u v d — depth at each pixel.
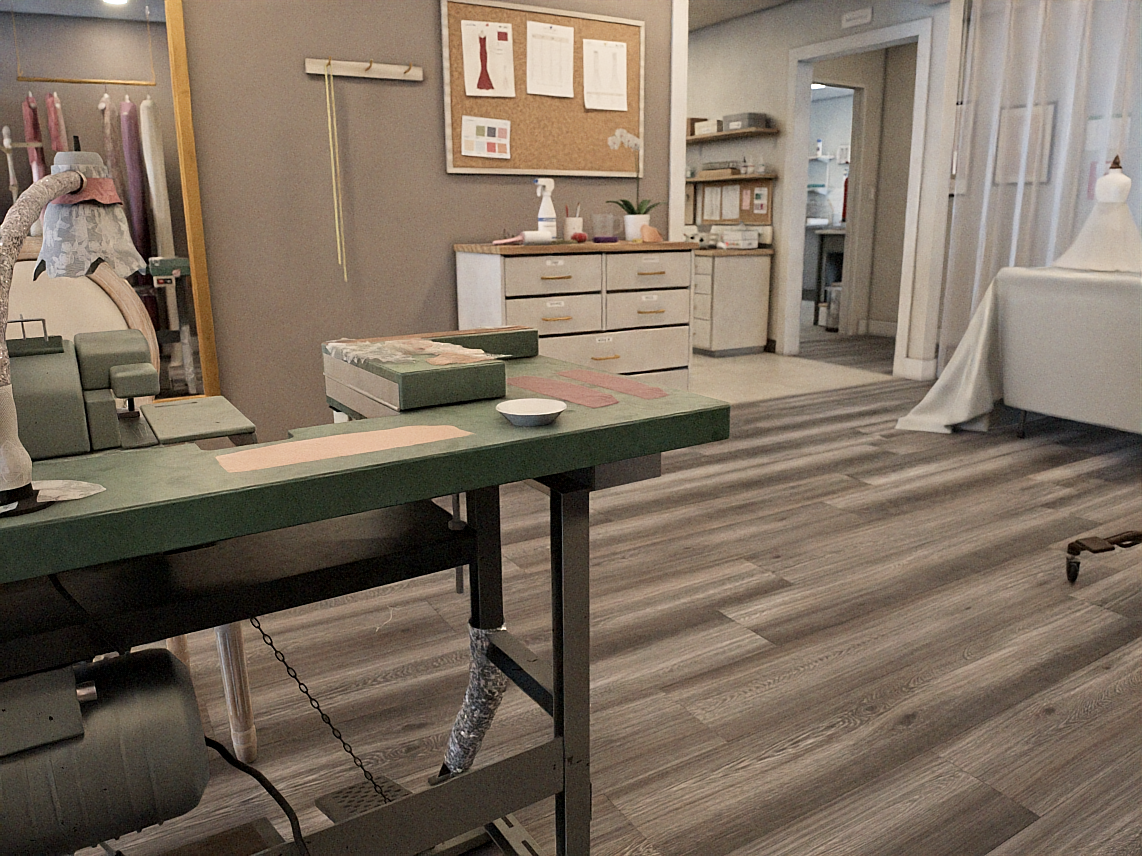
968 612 2.056
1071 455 3.417
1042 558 2.376
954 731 1.572
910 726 1.592
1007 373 3.665
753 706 1.671
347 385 1.115
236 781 1.447
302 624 2.028
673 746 1.546
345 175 3.047
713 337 5.837
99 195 0.862
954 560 2.374
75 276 0.851
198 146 2.774
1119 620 1.994
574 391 1.074
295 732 1.592
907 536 2.561
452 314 3.382
